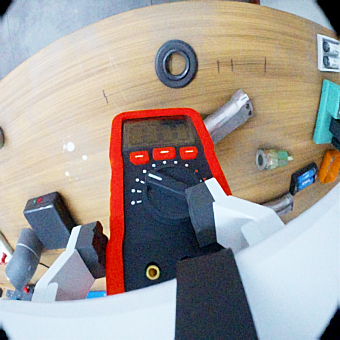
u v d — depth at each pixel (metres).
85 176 0.238
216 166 0.120
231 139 0.238
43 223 0.238
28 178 0.226
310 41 0.168
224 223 0.071
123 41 0.166
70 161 0.224
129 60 0.177
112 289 0.072
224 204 0.069
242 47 0.178
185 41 0.173
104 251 0.086
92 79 0.180
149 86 0.193
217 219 0.074
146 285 0.077
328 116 0.212
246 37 0.172
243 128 0.232
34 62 0.154
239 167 0.263
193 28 0.166
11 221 0.264
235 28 0.167
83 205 0.262
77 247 0.073
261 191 0.295
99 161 0.230
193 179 0.112
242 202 0.066
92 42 0.160
